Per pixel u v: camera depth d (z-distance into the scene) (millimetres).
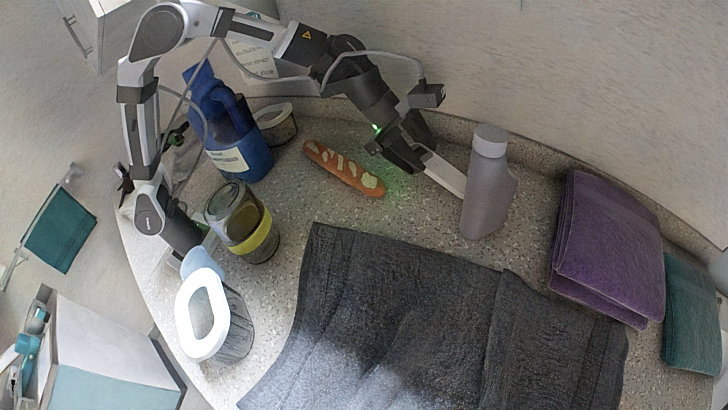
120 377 458
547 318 298
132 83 104
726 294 328
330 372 262
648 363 253
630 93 236
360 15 309
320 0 288
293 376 243
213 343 204
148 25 69
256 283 333
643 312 231
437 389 262
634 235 277
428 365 276
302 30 205
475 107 408
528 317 301
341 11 307
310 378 245
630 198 316
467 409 248
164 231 268
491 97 376
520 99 354
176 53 465
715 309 242
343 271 338
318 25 343
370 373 271
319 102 520
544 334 289
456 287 319
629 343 274
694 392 207
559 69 275
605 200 313
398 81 421
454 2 249
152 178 208
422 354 276
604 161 358
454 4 252
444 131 468
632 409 223
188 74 217
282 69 472
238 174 413
